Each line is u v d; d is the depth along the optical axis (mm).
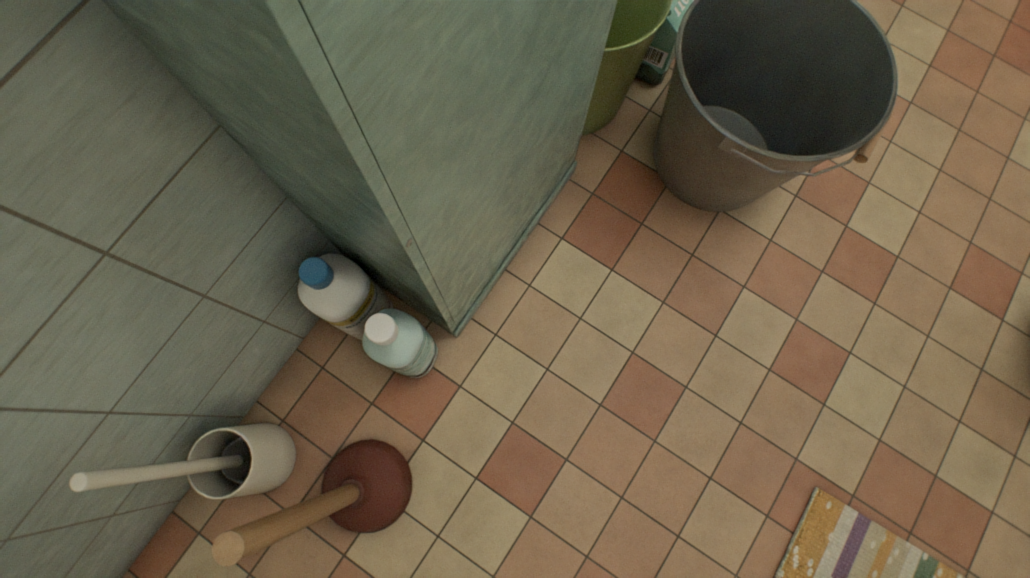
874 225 922
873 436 833
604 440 829
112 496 632
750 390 850
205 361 647
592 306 881
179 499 795
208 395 699
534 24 399
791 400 846
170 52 328
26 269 374
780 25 794
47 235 374
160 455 677
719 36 817
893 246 913
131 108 376
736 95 935
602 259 902
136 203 426
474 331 869
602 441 828
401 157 333
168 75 387
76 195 376
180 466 594
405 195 373
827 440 831
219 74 301
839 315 881
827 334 873
